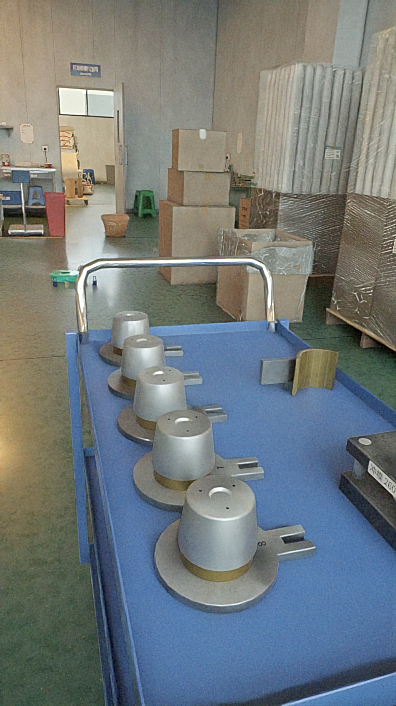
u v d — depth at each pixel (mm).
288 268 3598
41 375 2748
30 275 4789
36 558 1539
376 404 882
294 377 914
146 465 686
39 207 8316
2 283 4479
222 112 8716
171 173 4712
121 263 1148
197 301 4211
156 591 507
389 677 410
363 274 3318
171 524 581
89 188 12594
